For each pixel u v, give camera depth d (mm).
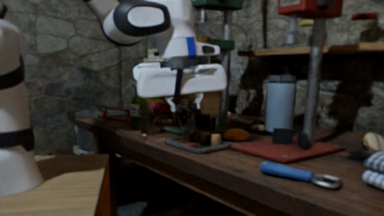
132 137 986
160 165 980
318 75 839
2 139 589
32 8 2111
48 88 2250
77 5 2267
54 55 2234
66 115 2357
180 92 738
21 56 610
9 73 561
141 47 2231
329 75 1180
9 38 532
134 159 1113
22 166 622
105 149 1348
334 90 1172
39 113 2249
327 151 796
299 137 831
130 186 2599
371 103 1077
